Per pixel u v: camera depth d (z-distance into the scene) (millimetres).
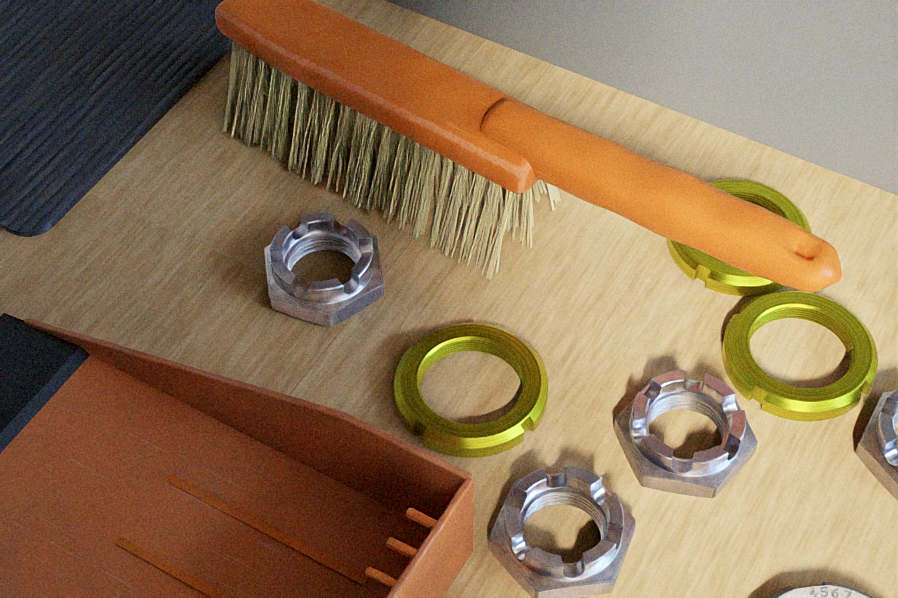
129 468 551
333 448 531
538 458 558
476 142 577
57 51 695
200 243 625
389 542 481
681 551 533
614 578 517
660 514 542
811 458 557
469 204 637
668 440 562
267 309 603
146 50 696
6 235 628
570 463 556
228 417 558
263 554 529
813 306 591
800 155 652
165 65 689
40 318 600
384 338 593
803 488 549
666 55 652
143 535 534
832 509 543
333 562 526
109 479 548
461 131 580
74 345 583
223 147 660
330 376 582
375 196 628
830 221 631
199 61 691
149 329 597
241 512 538
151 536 533
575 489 536
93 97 676
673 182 544
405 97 591
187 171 651
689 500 546
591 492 533
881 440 544
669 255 620
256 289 609
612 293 607
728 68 639
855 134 628
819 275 520
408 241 625
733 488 549
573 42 676
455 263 618
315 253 621
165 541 532
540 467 555
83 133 662
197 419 565
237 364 586
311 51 610
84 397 571
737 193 630
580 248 622
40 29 705
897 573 527
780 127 647
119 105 673
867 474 553
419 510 530
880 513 542
